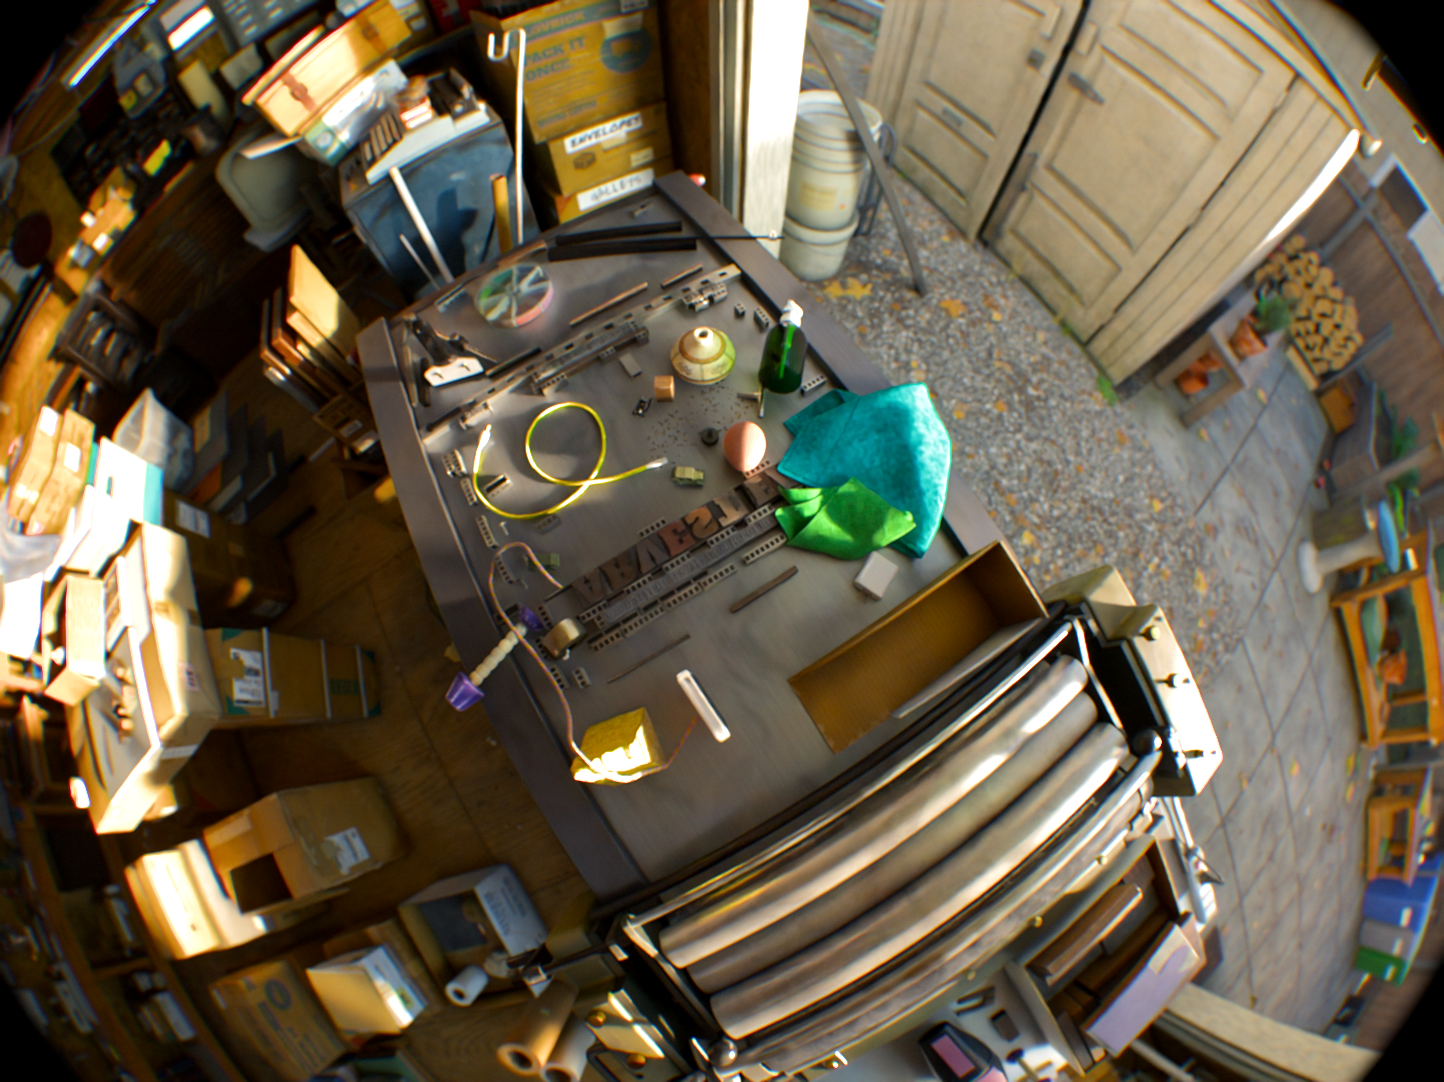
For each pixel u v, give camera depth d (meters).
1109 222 1.326
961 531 0.699
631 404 0.777
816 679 0.668
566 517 0.731
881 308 1.848
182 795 0.959
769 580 0.707
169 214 0.972
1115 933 0.558
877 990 0.427
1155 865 0.568
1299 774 1.285
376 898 1.285
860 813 0.552
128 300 1.045
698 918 0.478
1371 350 1.209
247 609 1.352
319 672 1.189
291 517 1.646
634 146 1.205
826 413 0.734
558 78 0.895
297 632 1.528
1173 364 1.653
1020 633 0.587
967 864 0.471
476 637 0.663
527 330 0.820
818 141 1.247
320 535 1.625
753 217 1.324
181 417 1.762
